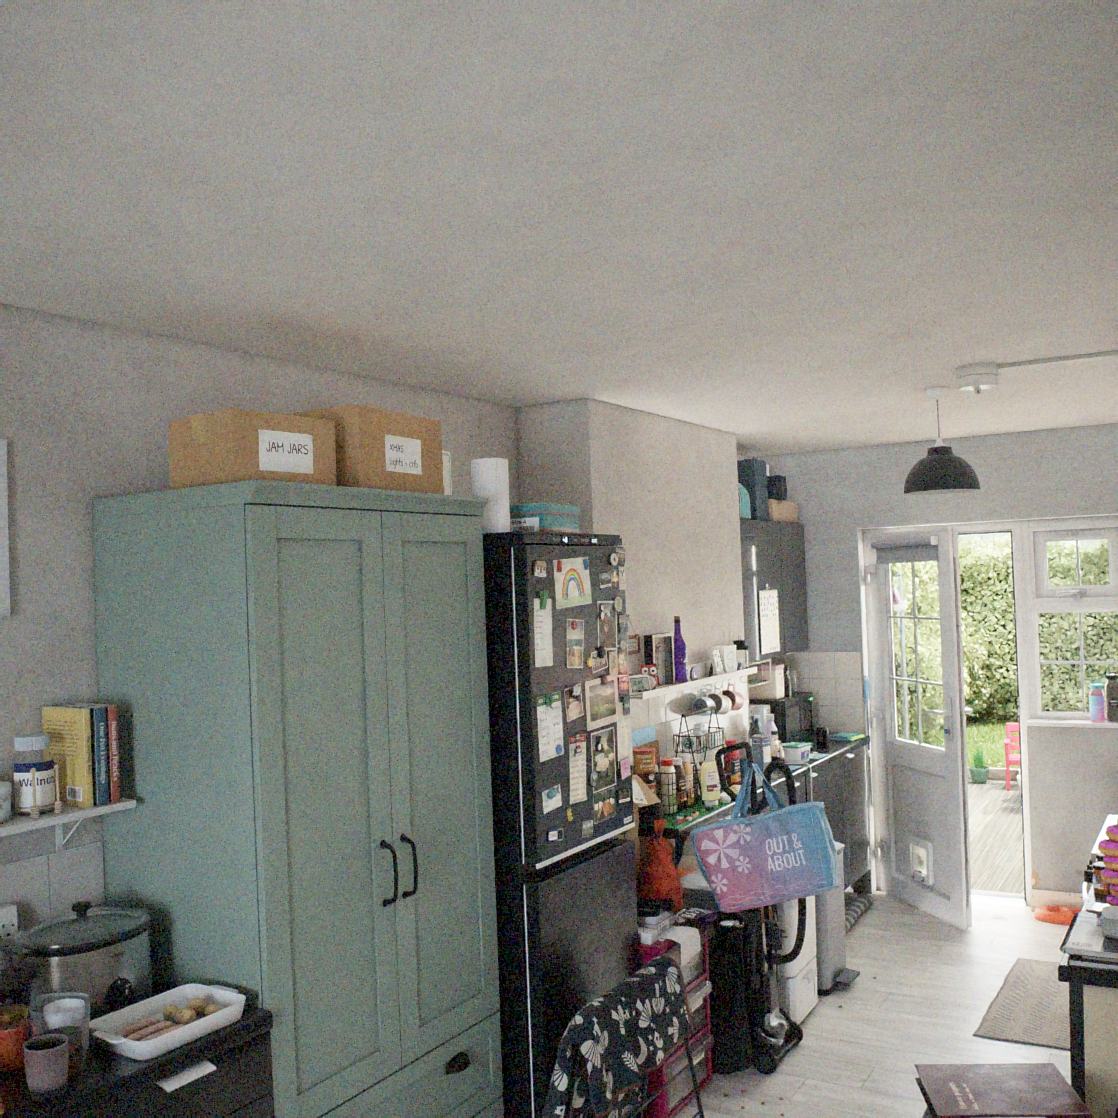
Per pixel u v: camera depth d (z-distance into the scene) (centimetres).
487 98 160.6
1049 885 572.5
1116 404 492.4
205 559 254.8
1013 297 290.2
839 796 578.3
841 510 634.3
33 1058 198.5
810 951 453.6
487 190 198.8
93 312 271.1
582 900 338.6
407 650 292.7
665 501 482.2
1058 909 564.6
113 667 272.8
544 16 137.4
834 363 375.6
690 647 497.2
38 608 263.7
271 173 186.1
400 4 133.0
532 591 322.6
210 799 253.8
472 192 199.5
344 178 190.0
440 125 169.5
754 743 498.0
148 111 159.4
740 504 566.1
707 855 405.1
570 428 432.8
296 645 258.3
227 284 252.2
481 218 214.0
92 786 254.0
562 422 434.7
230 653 250.3
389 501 286.6
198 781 256.0
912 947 530.4
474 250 234.5
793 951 413.2
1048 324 324.0
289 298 266.8
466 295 270.9
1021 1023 431.9
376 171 187.4
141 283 248.0
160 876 263.3
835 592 636.0
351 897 269.8
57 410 270.4
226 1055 232.3
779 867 389.8
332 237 221.8
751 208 213.6
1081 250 247.7
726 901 399.7
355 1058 267.9
